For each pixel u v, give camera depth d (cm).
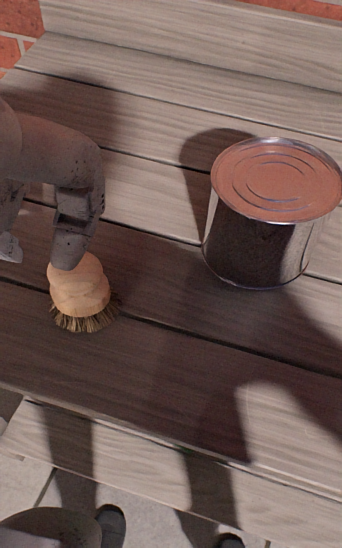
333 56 63.2
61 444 99.5
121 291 51.5
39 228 55.4
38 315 50.0
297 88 67.9
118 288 51.7
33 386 46.3
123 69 69.4
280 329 49.6
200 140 62.6
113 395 46.0
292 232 43.1
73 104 65.6
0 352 47.9
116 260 53.4
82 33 71.7
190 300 51.1
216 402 45.8
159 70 69.4
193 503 94.4
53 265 39.4
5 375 46.8
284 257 46.7
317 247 54.7
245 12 61.9
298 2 62.5
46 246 54.2
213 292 51.6
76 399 45.7
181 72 69.2
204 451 44.6
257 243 44.8
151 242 54.7
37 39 80.2
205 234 51.1
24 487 115.7
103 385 46.4
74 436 100.3
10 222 33.1
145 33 68.6
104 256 53.7
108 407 45.4
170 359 47.8
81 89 67.1
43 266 52.9
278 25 62.0
